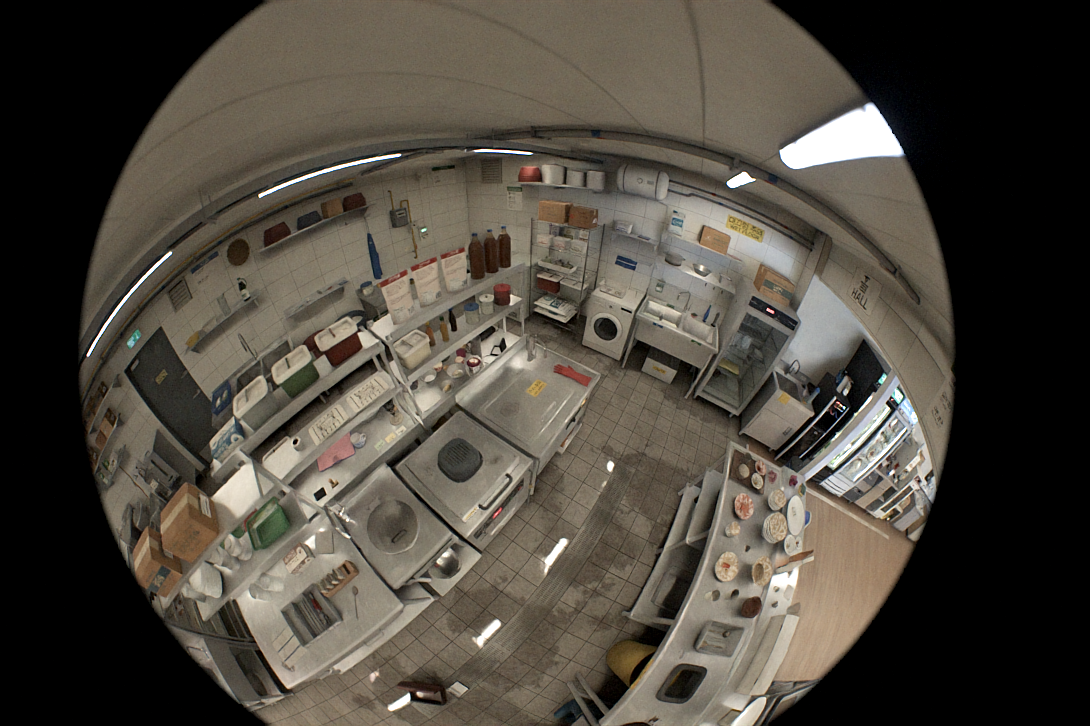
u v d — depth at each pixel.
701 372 2.536
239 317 1.822
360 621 0.661
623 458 2.319
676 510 1.839
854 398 0.946
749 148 0.447
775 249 1.663
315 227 2.279
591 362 3.381
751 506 0.990
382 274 3.441
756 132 0.294
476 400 1.827
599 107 0.613
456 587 1.446
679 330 2.522
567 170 2.789
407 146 0.874
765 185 0.859
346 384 3.051
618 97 0.468
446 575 1.405
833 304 1.166
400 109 0.545
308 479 1.243
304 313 2.654
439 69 0.308
